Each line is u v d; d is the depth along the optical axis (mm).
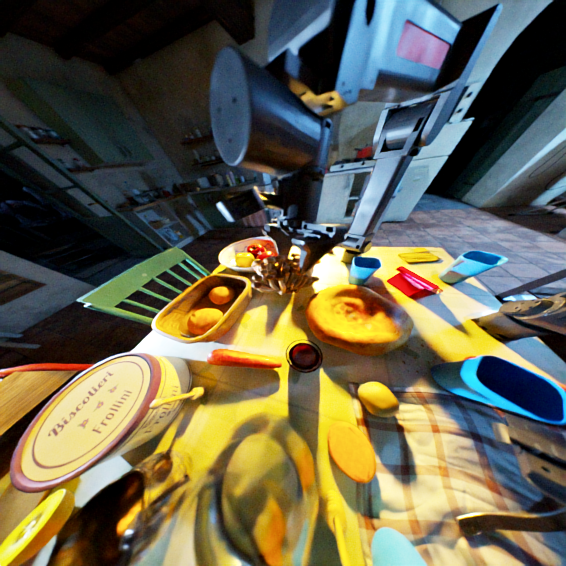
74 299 1738
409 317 291
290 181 149
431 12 117
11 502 190
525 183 1871
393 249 525
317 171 144
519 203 2058
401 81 142
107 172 1851
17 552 145
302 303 389
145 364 232
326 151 138
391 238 1860
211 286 468
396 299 358
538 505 146
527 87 2832
